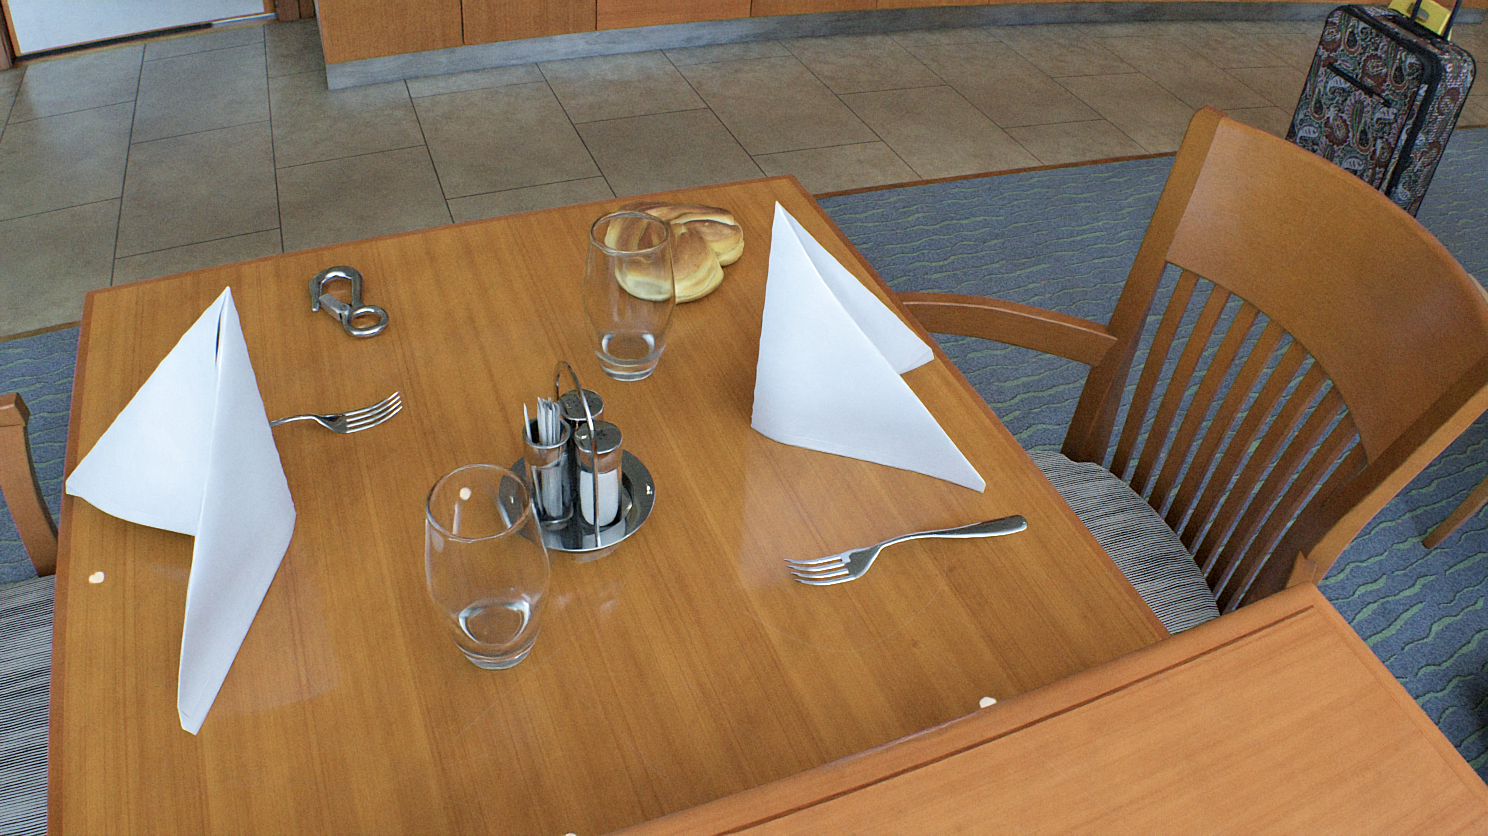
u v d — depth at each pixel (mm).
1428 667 1712
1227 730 571
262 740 647
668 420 904
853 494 856
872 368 821
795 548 809
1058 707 583
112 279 2250
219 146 2723
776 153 2867
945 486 871
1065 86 3406
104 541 752
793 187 1211
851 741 688
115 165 2627
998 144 3029
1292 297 1079
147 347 923
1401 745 567
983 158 2953
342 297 998
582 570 777
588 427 726
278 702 669
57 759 615
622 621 746
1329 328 1038
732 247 1067
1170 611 1132
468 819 624
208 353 665
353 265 1038
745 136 2927
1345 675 604
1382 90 2501
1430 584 1863
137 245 2355
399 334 962
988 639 758
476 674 702
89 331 933
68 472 800
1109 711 578
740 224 1143
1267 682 598
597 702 695
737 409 921
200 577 653
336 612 728
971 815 526
